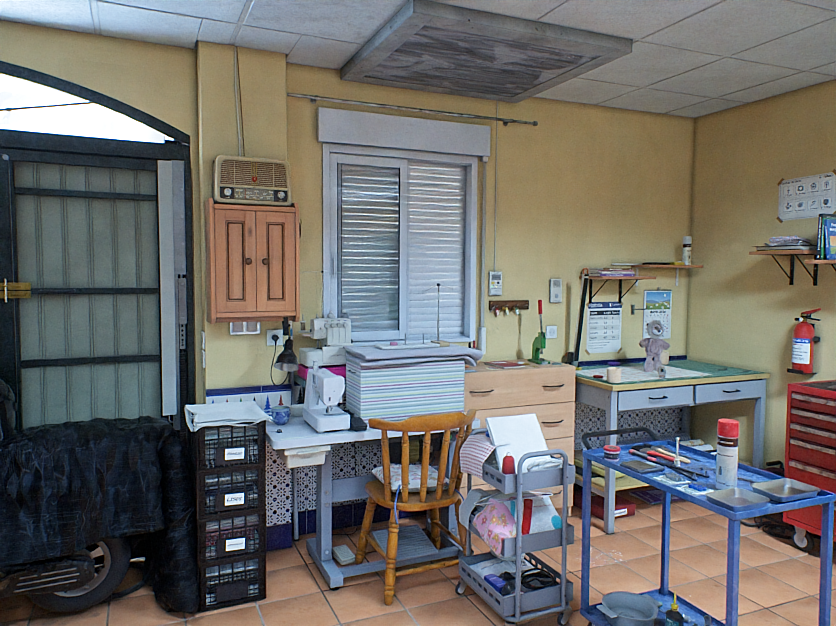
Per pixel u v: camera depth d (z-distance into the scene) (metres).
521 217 4.173
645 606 2.644
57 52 3.077
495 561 2.989
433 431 3.181
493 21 2.832
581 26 2.960
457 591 3.017
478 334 4.090
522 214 4.175
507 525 2.767
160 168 3.272
